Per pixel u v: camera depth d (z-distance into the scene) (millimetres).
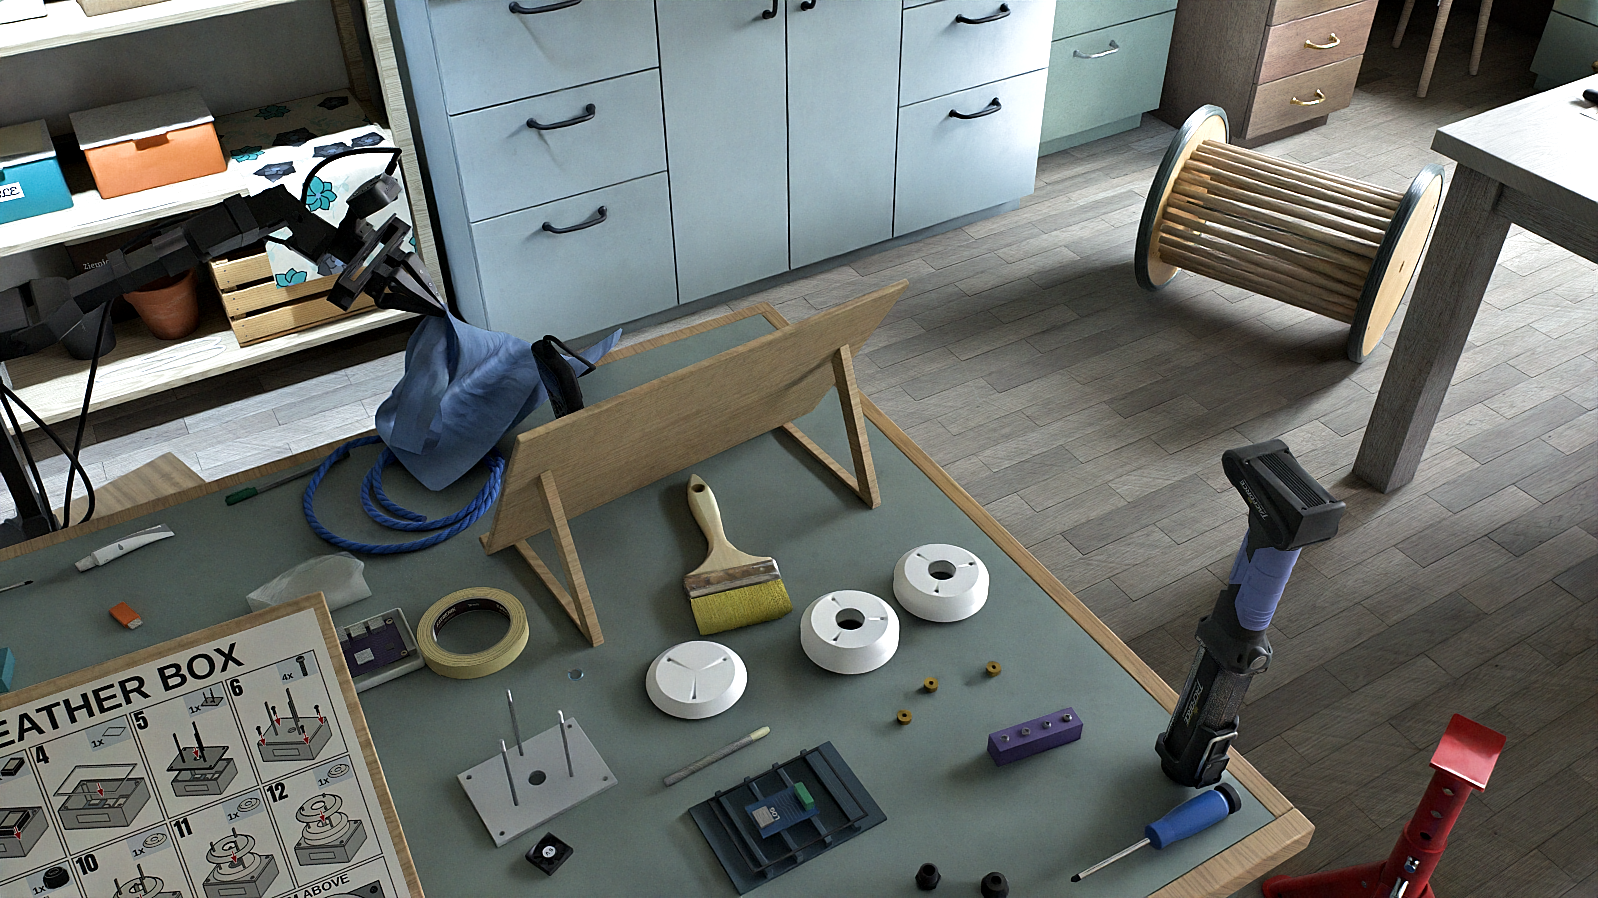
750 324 1782
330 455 1548
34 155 2465
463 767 1217
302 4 2823
